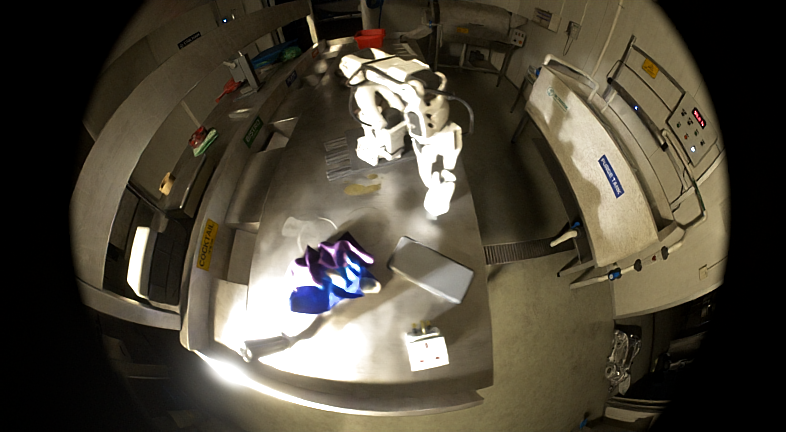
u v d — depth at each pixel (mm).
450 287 302
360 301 311
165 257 244
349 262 312
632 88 511
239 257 399
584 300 993
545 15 1040
